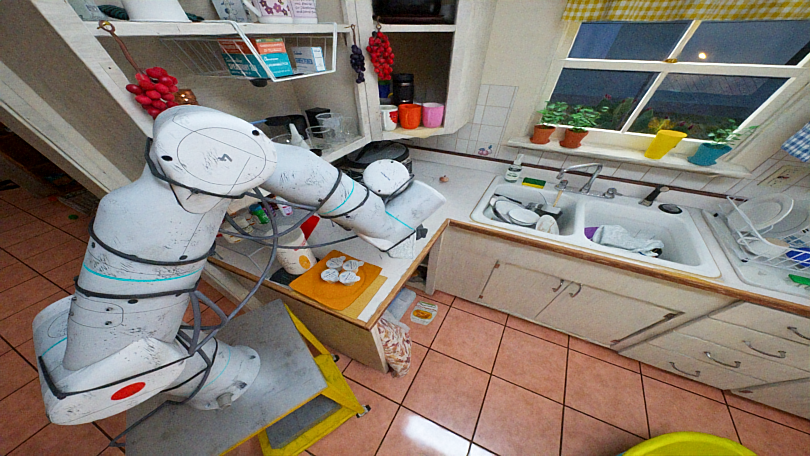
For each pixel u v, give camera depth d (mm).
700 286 869
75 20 347
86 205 2590
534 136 1228
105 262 264
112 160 631
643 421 1208
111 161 640
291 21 618
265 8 575
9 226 2398
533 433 1172
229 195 280
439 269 1518
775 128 936
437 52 1192
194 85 733
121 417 1221
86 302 277
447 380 1348
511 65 1117
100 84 392
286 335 721
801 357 922
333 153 892
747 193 1104
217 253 914
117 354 303
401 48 1241
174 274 299
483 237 1162
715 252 970
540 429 1184
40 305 1715
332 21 765
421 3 768
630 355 1336
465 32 860
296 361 665
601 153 1142
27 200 2759
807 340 863
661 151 1058
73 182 2840
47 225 2410
